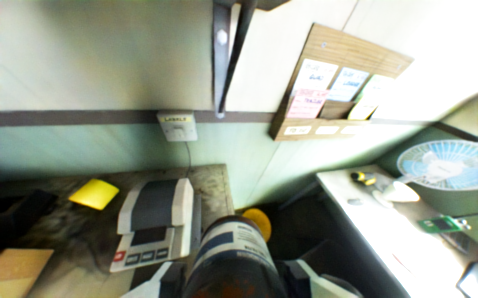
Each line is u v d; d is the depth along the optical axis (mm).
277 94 275
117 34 152
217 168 431
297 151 498
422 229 496
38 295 174
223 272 60
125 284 201
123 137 276
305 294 54
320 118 331
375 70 268
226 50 189
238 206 1008
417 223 516
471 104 477
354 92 300
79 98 196
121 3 133
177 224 211
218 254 73
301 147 480
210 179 393
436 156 457
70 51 152
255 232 105
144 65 184
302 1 163
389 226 488
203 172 410
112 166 341
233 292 50
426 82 338
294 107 277
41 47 142
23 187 290
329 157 620
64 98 191
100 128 246
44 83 170
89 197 247
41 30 132
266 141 402
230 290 51
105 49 160
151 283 51
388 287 778
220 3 142
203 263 71
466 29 233
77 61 161
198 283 59
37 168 287
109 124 240
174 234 208
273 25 179
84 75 175
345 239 1052
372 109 342
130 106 227
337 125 340
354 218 503
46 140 238
